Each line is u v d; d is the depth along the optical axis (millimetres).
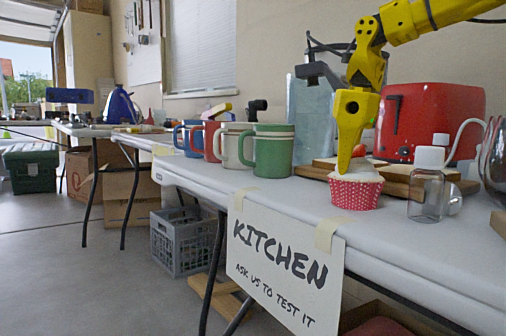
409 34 348
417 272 276
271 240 433
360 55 361
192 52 2608
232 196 512
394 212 400
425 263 271
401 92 760
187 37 2667
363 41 358
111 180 2392
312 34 1468
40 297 1540
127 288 1630
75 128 2071
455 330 268
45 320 1375
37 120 3407
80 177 3108
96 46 4508
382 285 302
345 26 1318
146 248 2112
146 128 1770
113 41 4561
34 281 1681
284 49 1629
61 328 1325
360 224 353
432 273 265
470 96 768
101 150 3018
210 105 2318
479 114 797
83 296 1551
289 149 594
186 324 1362
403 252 288
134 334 1293
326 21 1397
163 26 2960
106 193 2364
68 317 1393
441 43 1022
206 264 1881
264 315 1434
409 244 300
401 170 521
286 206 418
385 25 346
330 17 1378
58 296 1548
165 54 2966
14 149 3377
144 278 1732
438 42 1029
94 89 4564
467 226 354
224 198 538
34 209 2888
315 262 368
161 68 2969
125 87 4193
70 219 2644
